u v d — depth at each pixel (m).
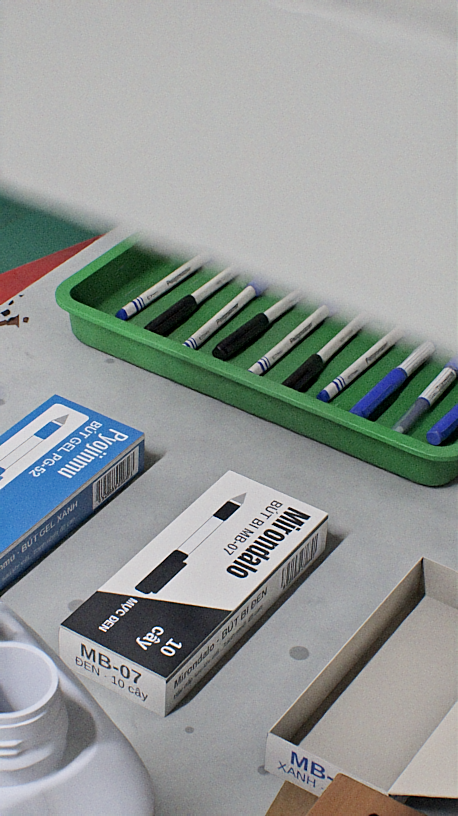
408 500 1.006
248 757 0.838
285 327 1.143
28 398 1.071
